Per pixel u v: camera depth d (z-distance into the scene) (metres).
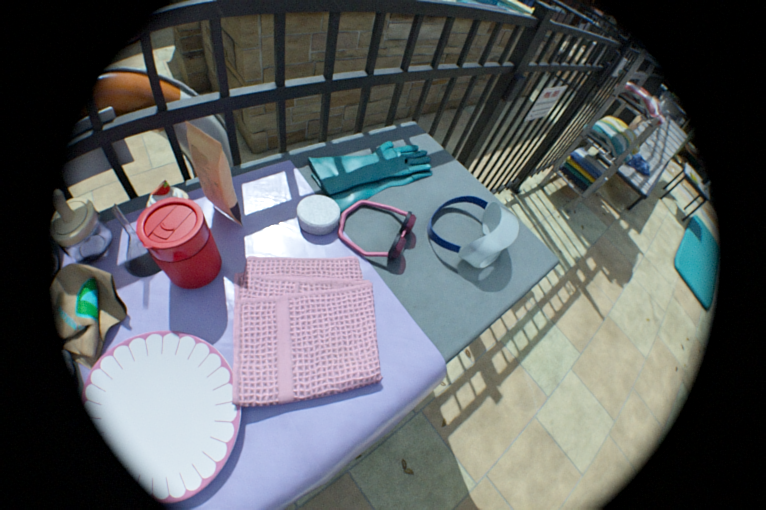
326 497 1.018
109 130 0.395
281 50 0.487
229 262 0.459
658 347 1.800
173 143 0.494
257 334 0.394
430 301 0.504
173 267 0.356
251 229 0.501
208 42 1.784
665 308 2.037
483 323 0.504
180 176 1.684
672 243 2.601
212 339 0.390
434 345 0.461
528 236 0.656
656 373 1.673
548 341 1.628
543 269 0.610
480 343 1.528
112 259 0.412
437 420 1.269
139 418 0.308
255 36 1.343
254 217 0.516
